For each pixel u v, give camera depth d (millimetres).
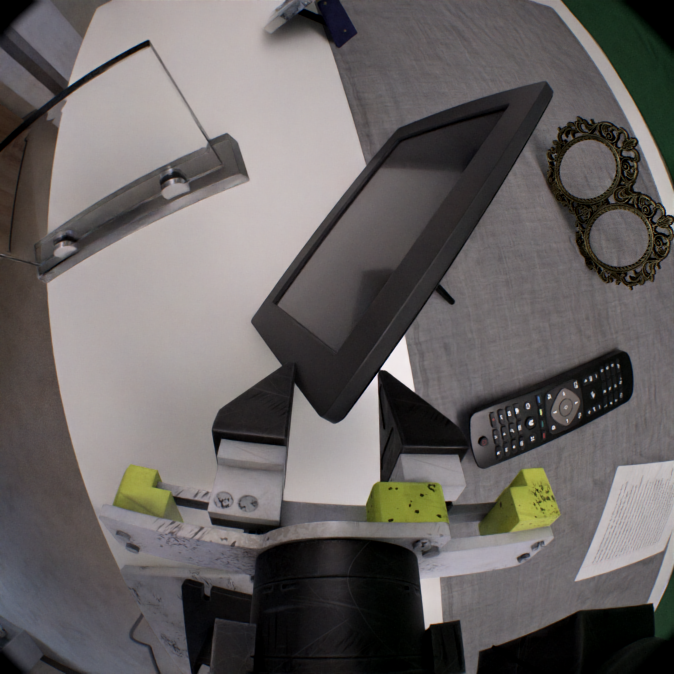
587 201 245
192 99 285
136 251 286
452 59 283
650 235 191
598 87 282
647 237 284
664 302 284
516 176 284
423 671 64
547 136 283
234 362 286
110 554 1082
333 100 284
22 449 1079
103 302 286
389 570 88
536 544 106
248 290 286
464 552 104
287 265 286
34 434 1079
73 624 1088
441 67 283
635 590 287
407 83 283
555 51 282
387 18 282
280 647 68
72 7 568
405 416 142
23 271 1074
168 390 287
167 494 115
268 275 286
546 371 285
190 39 284
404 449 125
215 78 284
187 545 101
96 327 286
